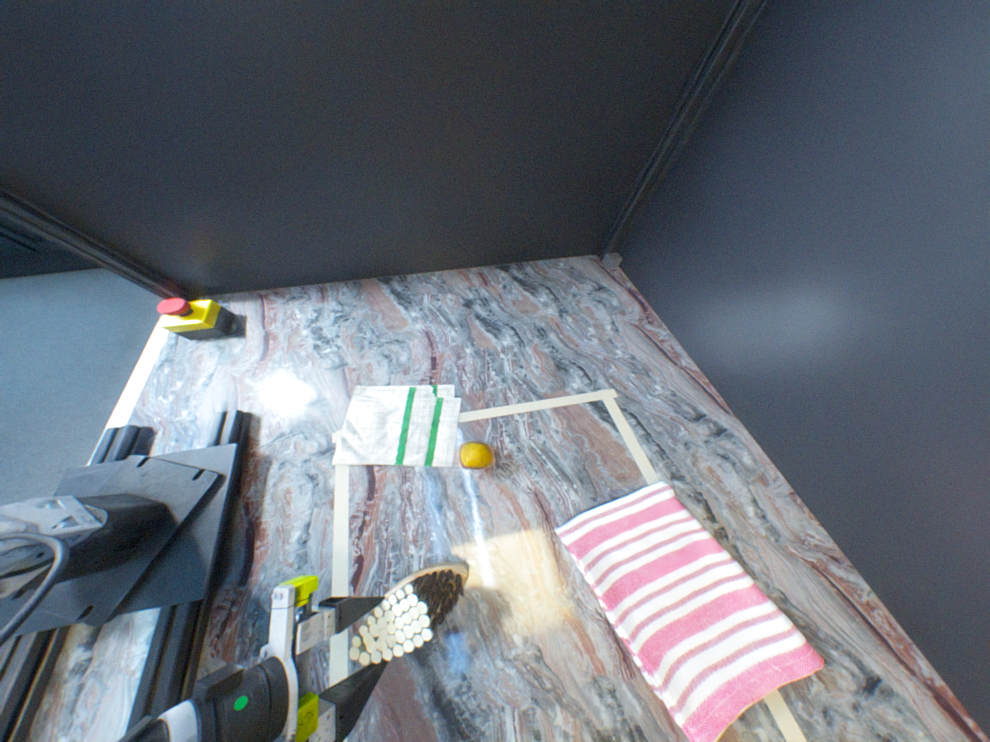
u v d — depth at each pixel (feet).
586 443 1.326
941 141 0.685
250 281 1.790
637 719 0.863
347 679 0.803
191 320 1.521
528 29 0.933
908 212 0.756
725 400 1.433
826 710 0.873
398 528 1.137
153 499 1.068
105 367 4.399
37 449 3.706
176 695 0.846
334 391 1.474
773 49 0.940
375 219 1.513
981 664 0.820
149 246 1.450
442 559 1.082
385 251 1.735
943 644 0.886
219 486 1.119
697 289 1.437
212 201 1.290
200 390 1.476
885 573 0.982
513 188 1.472
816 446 1.092
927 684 0.904
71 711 0.871
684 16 0.964
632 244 1.823
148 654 0.873
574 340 1.658
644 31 0.983
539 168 1.392
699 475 1.249
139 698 0.823
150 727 0.556
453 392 1.467
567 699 0.885
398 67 0.969
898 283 0.801
